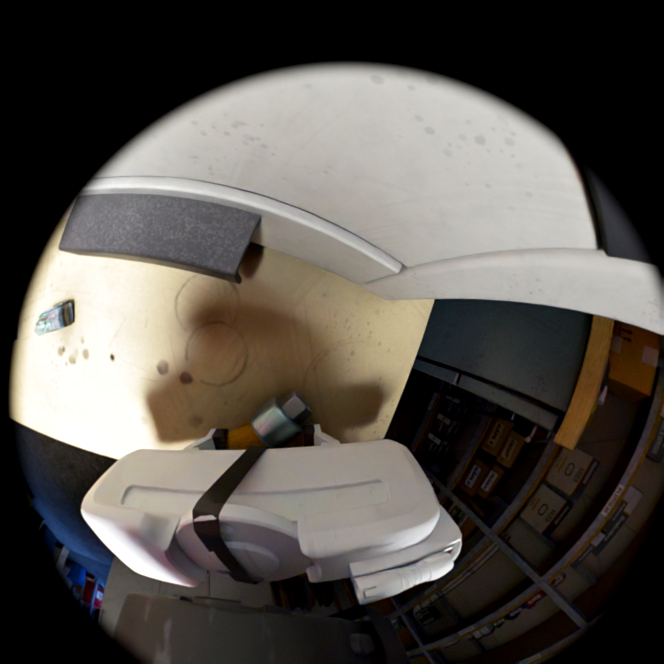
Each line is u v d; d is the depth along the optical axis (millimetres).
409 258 81
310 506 82
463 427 1431
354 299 162
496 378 184
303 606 1331
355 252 88
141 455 87
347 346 177
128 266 78
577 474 577
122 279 80
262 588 1145
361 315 170
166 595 700
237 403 158
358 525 71
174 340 119
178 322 115
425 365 289
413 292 119
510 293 63
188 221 54
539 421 138
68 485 473
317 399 185
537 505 735
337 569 66
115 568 580
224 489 68
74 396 82
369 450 122
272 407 144
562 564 342
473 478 915
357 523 72
